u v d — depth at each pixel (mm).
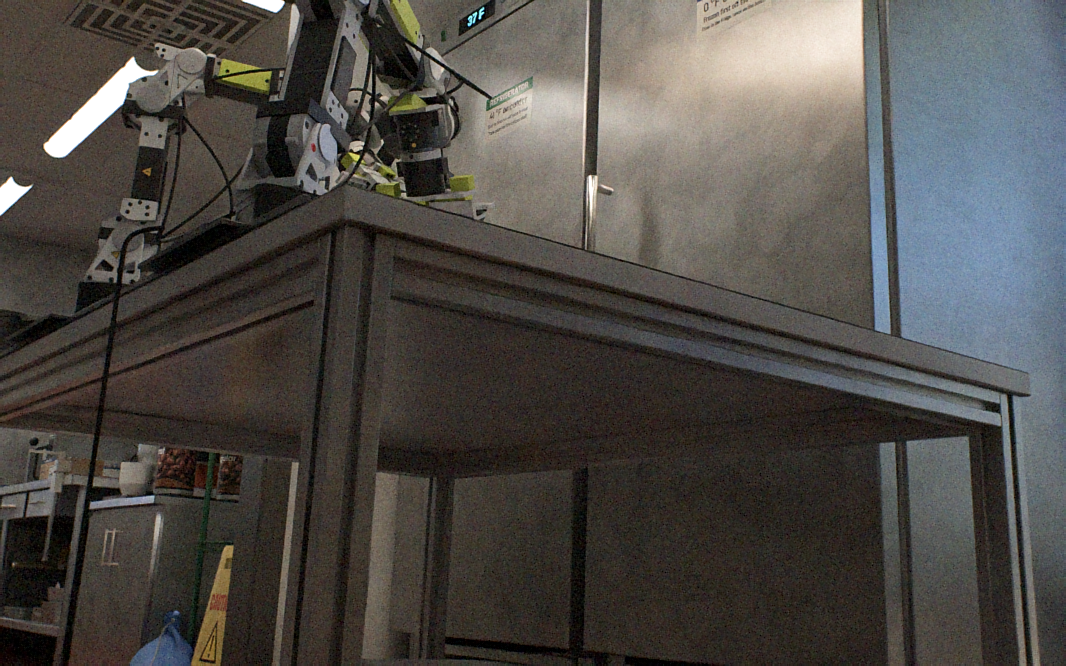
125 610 4471
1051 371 2098
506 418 1877
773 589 1875
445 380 1572
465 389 1632
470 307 977
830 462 1833
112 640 4521
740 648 1907
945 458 1860
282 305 1004
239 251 1064
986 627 1387
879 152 1914
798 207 1990
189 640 4264
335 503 868
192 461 4528
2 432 6765
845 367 1265
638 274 1086
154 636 4289
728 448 1772
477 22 3012
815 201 1962
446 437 2145
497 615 2451
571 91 2606
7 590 6118
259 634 2664
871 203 1874
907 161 1953
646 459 1929
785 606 1850
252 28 4186
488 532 2535
